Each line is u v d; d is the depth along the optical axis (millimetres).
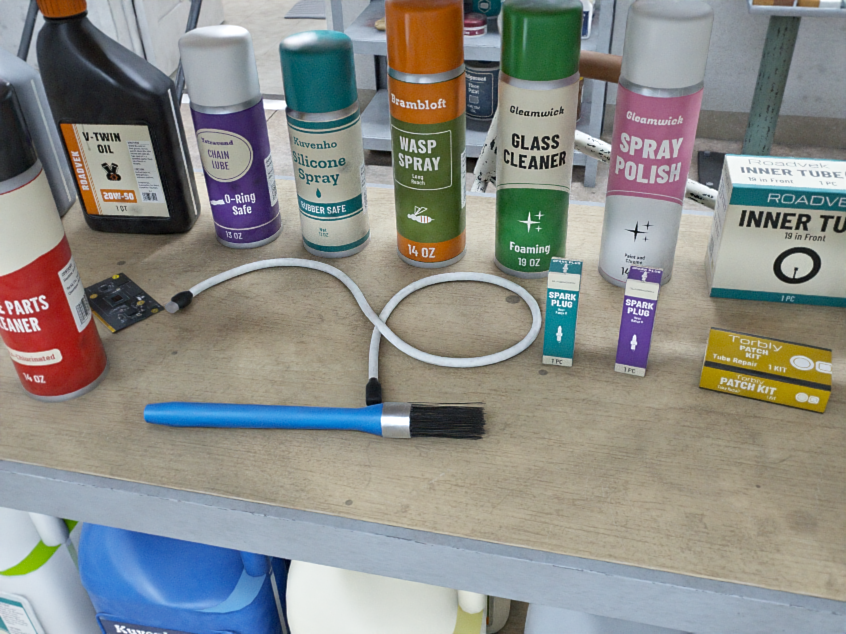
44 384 652
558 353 672
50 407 659
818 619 502
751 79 2972
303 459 606
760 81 2654
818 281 718
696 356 684
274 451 613
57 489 606
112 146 801
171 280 796
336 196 779
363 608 748
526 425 627
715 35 2913
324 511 567
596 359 684
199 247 841
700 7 637
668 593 519
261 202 816
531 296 745
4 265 586
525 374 672
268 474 595
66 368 649
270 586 822
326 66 707
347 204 788
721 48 2933
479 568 548
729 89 3010
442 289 770
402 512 564
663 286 763
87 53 757
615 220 733
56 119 796
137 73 776
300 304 758
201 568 813
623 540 541
